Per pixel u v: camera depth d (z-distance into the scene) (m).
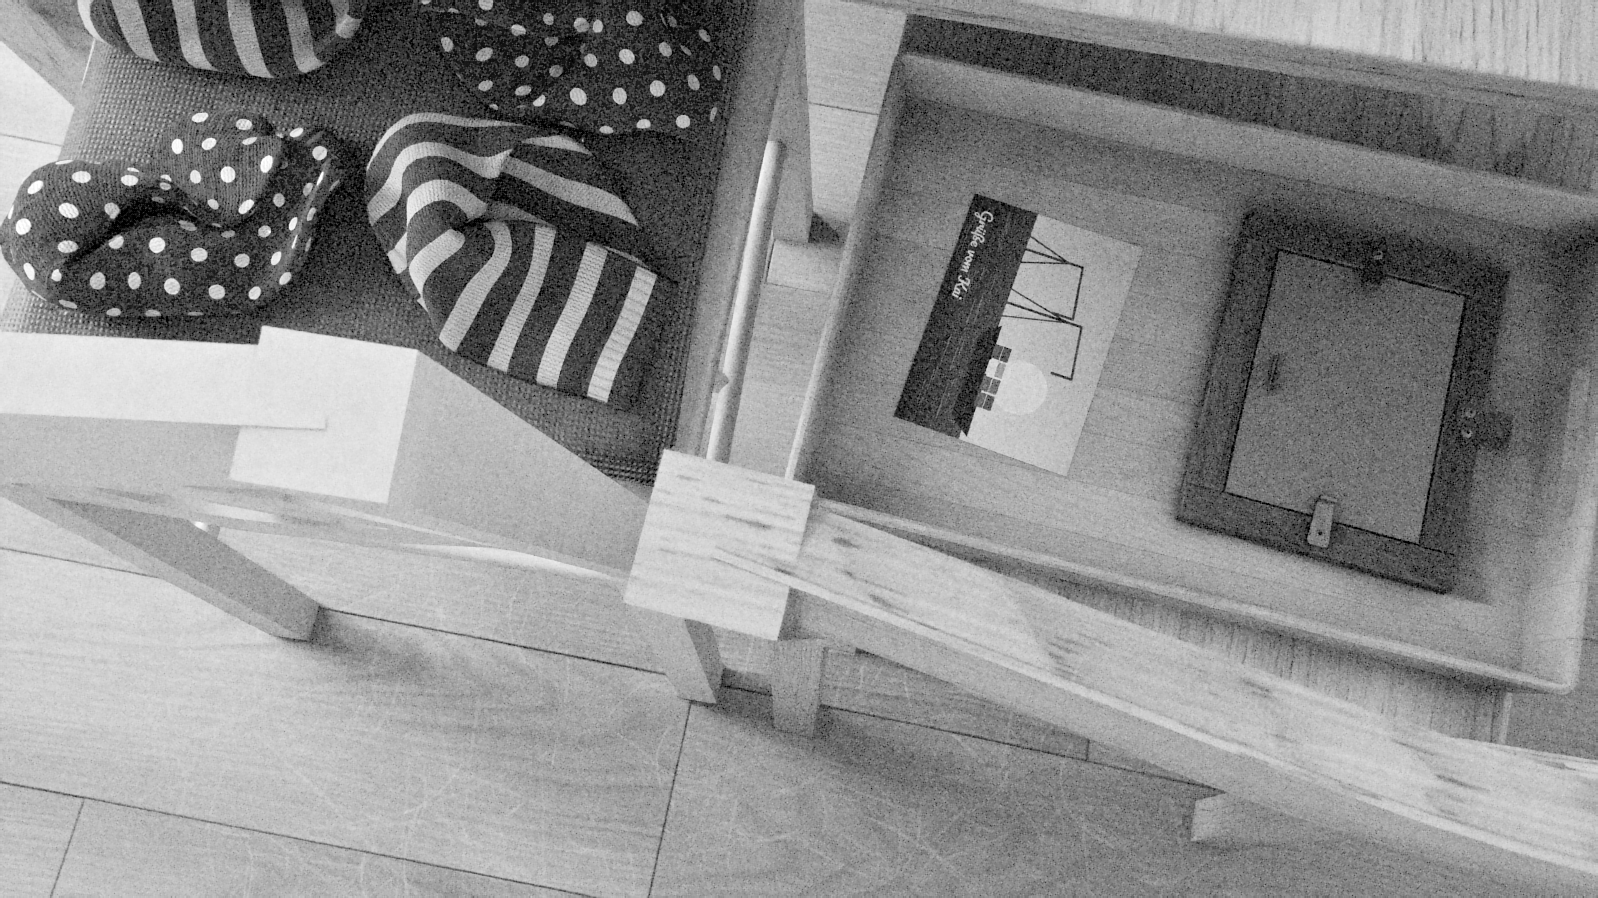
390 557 1.212
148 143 0.765
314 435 0.288
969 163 0.801
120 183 0.714
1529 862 0.278
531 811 1.157
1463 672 0.696
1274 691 0.273
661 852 1.148
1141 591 0.706
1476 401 0.751
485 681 1.184
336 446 0.288
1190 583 0.738
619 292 0.728
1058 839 1.149
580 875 1.144
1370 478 0.742
